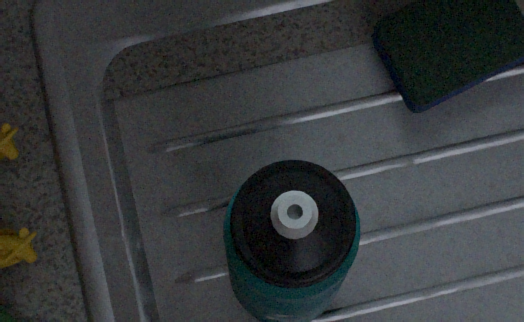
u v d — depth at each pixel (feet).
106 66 3.072
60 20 3.086
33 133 3.042
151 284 2.987
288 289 2.374
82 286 2.965
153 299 2.979
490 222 3.015
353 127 3.058
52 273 2.980
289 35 3.087
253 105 3.068
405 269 2.995
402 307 2.978
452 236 3.009
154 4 3.094
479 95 3.073
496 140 3.043
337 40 3.085
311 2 3.099
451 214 3.012
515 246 3.005
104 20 3.086
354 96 3.072
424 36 2.979
